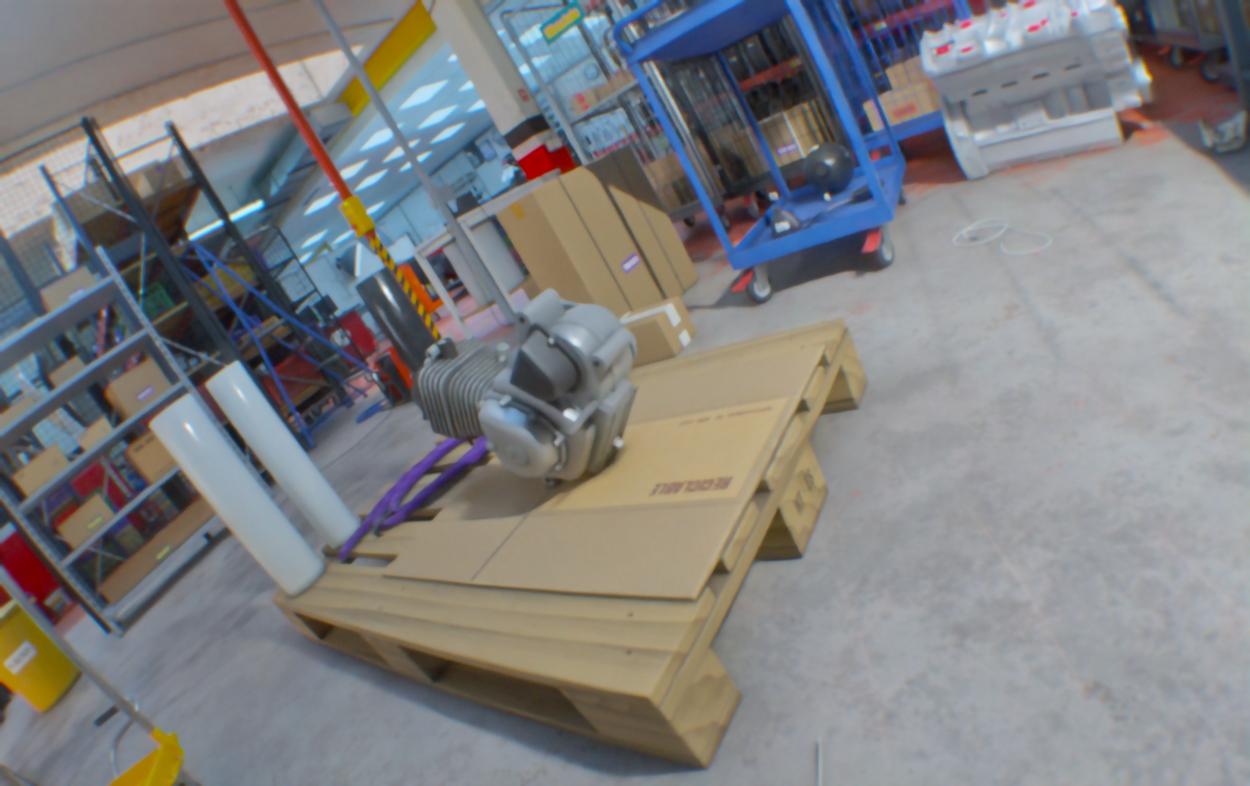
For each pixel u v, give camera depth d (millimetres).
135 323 3196
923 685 548
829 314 1470
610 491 911
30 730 2151
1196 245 855
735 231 3008
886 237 1511
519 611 771
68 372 2619
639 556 731
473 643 758
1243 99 1012
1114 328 819
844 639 653
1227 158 1041
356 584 1130
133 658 2137
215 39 3625
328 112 6168
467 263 3865
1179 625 424
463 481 1317
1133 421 651
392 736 902
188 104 5054
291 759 971
